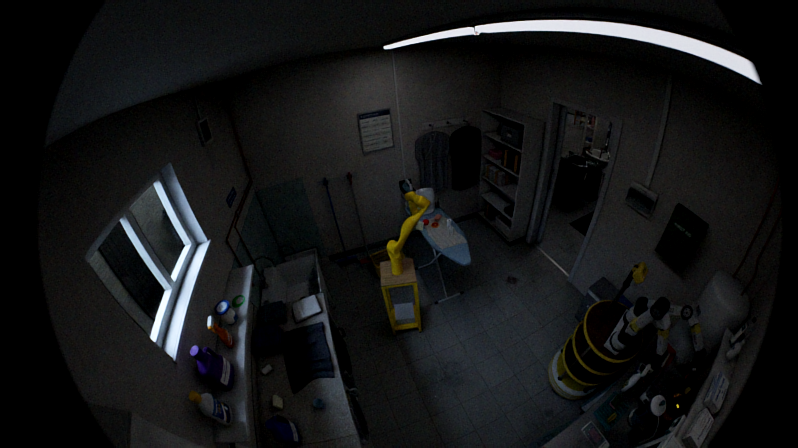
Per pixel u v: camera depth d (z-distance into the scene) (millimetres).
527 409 1753
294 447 991
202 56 568
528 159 2849
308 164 2840
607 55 1562
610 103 1759
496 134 3357
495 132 3437
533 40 1664
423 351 2427
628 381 983
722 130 769
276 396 1211
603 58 1618
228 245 1705
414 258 3590
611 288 2123
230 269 1628
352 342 2558
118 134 573
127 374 377
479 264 3382
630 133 1662
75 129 287
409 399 2004
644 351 1168
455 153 3378
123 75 276
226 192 1881
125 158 635
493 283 3082
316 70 2325
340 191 3174
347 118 2736
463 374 2168
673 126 1213
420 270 3393
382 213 3574
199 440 546
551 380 1852
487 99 3216
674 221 1319
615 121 1768
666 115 1229
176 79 709
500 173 3399
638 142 1608
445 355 2365
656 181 1525
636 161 1686
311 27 746
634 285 1924
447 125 3207
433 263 3464
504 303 2811
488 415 1783
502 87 3162
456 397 1978
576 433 905
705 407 367
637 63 1312
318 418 1171
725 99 651
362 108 2737
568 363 1673
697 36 186
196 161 1391
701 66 451
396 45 1790
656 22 267
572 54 1928
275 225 3050
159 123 925
